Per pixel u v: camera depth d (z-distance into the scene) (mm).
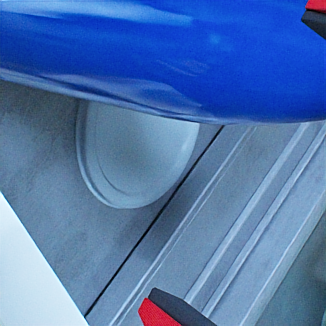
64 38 394
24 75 429
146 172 611
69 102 537
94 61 387
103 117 564
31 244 473
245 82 347
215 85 354
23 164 518
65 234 559
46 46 403
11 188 514
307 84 337
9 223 457
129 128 587
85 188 565
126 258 623
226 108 361
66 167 547
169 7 362
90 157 562
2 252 457
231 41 347
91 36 384
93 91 403
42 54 407
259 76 344
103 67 385
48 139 529
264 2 349
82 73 396
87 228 575
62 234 557
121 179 591
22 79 435
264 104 350
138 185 607
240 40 345
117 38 375
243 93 351
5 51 424
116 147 580
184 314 124
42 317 492
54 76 412
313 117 350
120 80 383
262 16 345
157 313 128
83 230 572
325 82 334
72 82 407
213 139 675
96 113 558
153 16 365
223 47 348
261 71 343
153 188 621
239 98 353
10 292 468
